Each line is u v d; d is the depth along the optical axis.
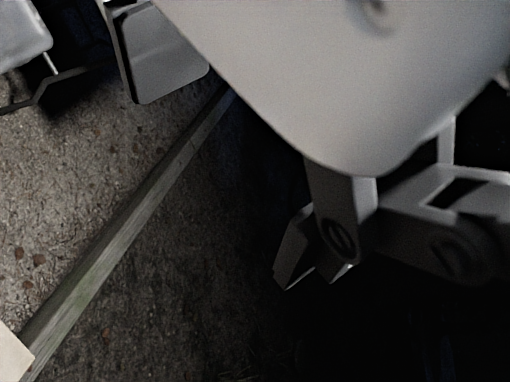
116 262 1.933
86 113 2.054
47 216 1.765
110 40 2.296
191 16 0.067
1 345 0.543
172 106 2.760
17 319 1.579
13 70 1.719
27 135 1.735
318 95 0.051
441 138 0.080
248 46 0.057
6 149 1.640
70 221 1.870
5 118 1.652
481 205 0.065
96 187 2.043
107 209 2.089
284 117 0.062
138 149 2.370
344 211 0.076
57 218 1.810
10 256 1.590
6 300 1.551
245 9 0.052
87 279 1.765
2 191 1.599
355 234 0.077
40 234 1.722
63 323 1.627
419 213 0.070
